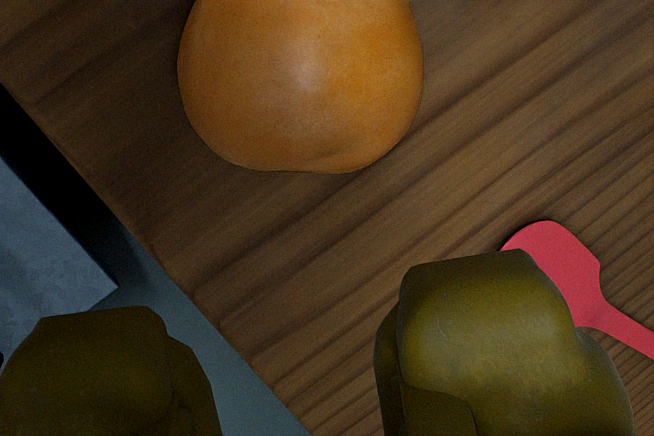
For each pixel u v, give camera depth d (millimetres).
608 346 470
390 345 110
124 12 339
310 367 420
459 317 102
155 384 104
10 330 850
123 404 103
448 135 397
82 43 338
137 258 1080
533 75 398
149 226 372
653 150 432
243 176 376
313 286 405
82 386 103
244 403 864
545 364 102
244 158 315
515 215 422
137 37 343
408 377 104
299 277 401
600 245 444
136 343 106
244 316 400
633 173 434
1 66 333
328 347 419
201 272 387
